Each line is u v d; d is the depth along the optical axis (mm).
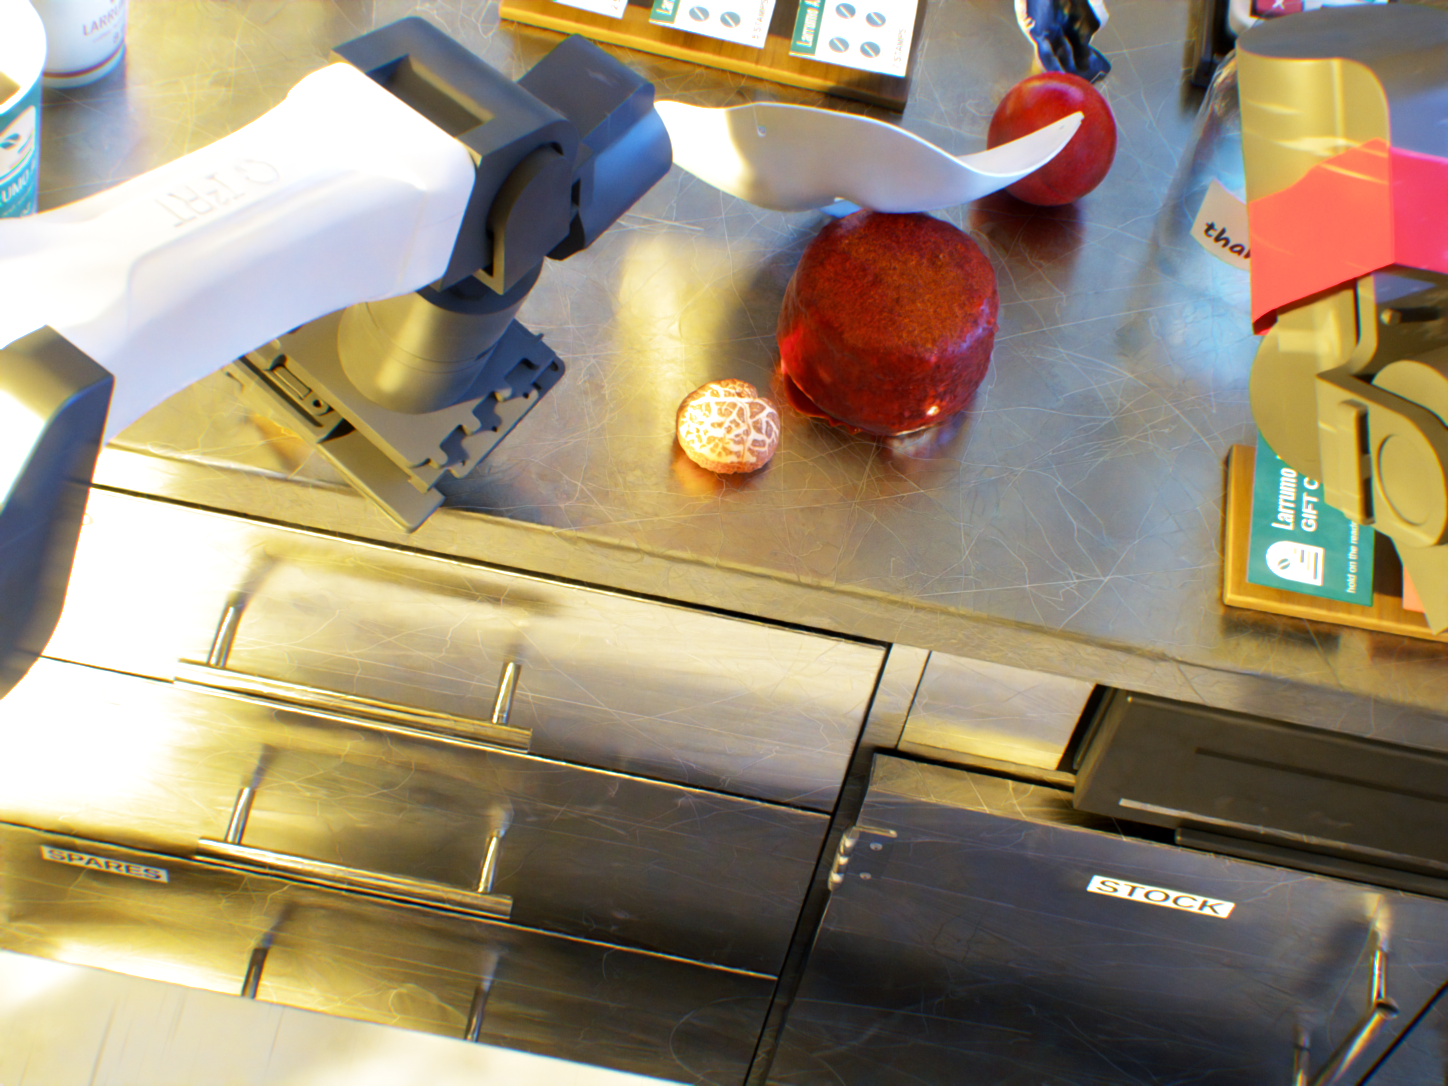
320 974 1576
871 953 1432
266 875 1474
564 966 1510
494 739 1210
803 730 1241
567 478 1148
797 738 1248
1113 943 1376
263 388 1053
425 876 1440
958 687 1230
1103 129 1219
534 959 1509
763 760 1271
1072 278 1239
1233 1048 1460
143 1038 1065
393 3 1277
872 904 1382
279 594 1213
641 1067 1618
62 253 769
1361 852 1250
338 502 1140
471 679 1250
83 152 1208
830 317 1139
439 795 1356
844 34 1269
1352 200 676
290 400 1058
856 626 1157
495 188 893
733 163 1143
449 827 1385
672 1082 1083
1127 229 1258
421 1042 1078
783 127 1112
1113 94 1302
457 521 1138
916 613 1141
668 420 1170
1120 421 1200
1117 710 1187
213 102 1232
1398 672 1148
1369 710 1149
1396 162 667
